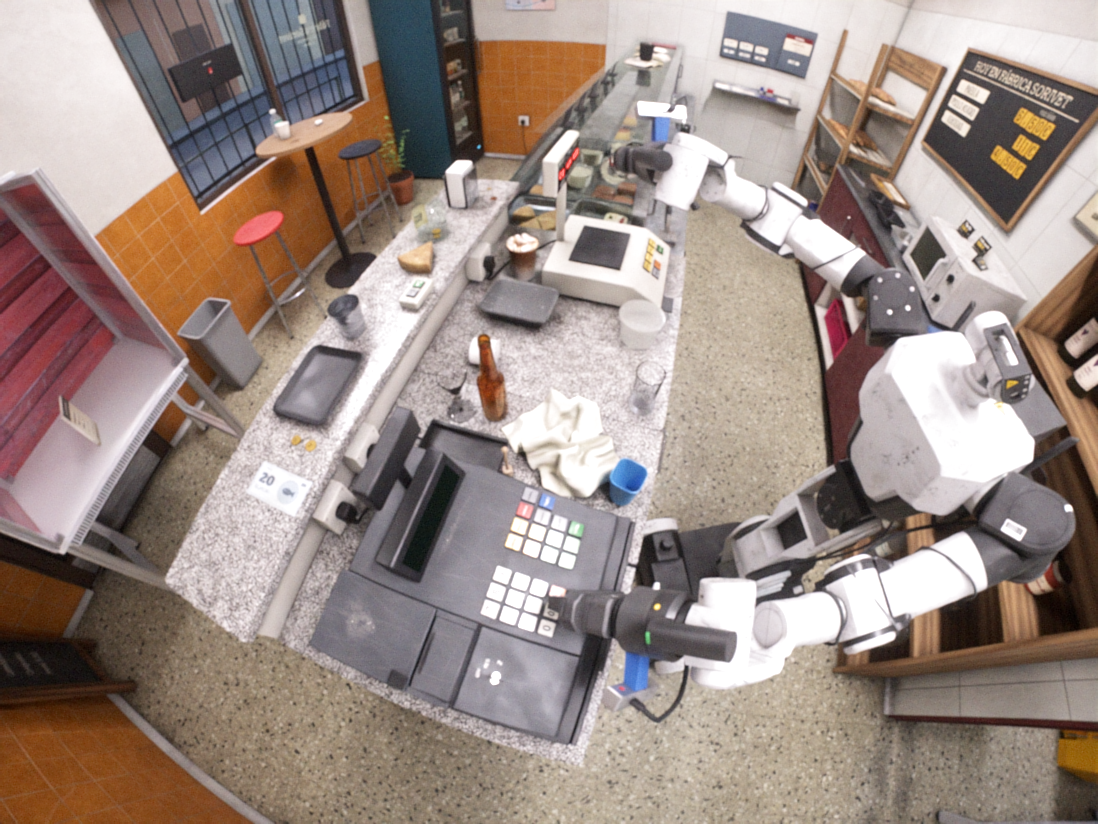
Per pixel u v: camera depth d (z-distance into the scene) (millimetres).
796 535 921
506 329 1132
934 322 1228
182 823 784
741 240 2972
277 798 1079
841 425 1784
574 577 645
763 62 2322
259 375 2263
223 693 1293
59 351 1125
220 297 2113
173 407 1947
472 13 2622
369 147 2421
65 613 1300
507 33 2733
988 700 785
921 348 482
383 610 556
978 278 1000
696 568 1487
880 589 444
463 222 1138
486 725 621
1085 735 862
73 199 1083
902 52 1708
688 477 1882
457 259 1035
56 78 832
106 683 1097
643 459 913
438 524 637
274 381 2233
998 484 382
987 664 785
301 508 667
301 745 1218
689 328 2408
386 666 511
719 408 2091
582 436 892
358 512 847
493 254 1326
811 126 2600
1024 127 914
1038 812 812
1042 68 801
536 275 1260
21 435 1010
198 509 1772
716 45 2371
